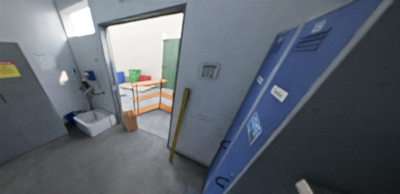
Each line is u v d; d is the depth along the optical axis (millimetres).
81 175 1250
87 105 2349
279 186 348
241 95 839
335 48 212
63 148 1606
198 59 892
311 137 257
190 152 1414
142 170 1311
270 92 417
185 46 902
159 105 2774
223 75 846
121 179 1214
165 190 1119
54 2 1584
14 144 1401
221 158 819
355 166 239
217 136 1103
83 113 2066
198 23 790
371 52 175
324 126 238
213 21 741
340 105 215
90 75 1797
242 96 838
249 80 774
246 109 642
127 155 1504
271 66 501
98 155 1500
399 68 169
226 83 858
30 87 1365
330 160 257
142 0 927
